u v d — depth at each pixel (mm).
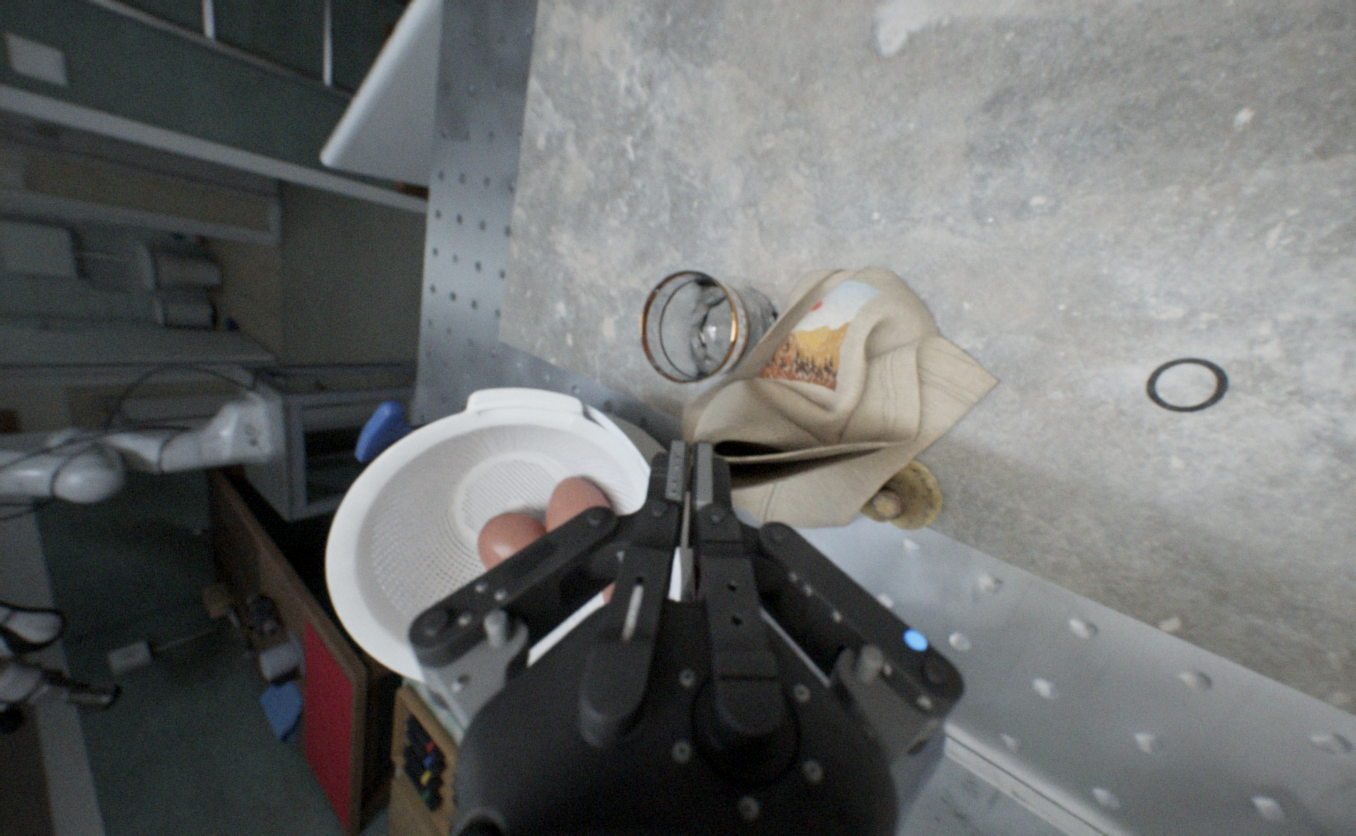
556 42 457
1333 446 218
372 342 2671
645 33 399
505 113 514
